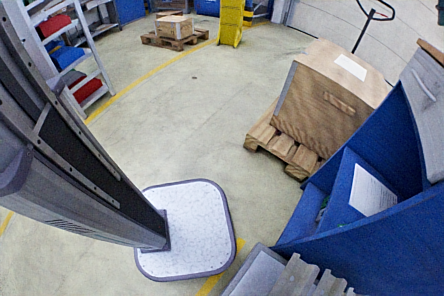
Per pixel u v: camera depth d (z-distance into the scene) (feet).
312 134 3.112
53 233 3.035
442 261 0.446
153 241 1.772
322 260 1.757
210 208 2.508
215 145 3.987
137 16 8.617
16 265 2.565
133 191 1.351
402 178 1.642
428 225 0.479
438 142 0.388
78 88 3.621
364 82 2.177
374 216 0.825
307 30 7.920
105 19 7.936
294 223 2.893
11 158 0.311
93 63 6.032
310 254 1.851
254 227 3.257
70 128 0.590
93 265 2.850
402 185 1.699
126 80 5.153
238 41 6.281
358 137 1.850
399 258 0.793
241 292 2.203
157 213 2.049
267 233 3.210
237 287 2.234
